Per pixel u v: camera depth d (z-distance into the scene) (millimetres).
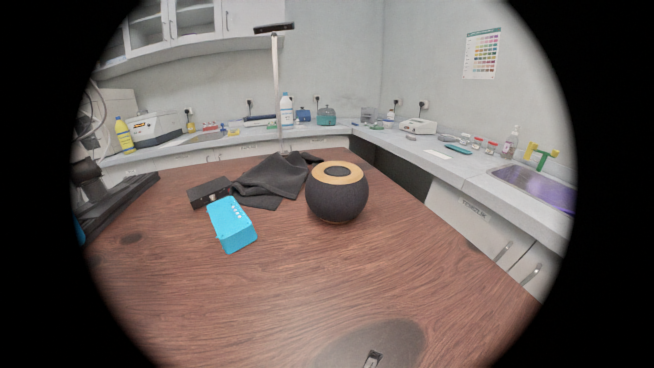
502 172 448
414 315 157
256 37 877
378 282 208
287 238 292
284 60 1220
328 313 171
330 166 334
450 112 886
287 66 1252
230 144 835
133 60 653
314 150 792
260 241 282
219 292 183
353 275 222
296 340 140
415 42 988
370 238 290
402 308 168
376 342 135
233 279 206
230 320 151
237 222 267
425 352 115
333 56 1310
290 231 309
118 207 300
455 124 870
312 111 1509
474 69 649
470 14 538
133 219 291
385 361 115
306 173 504
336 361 119
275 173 496
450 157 517
